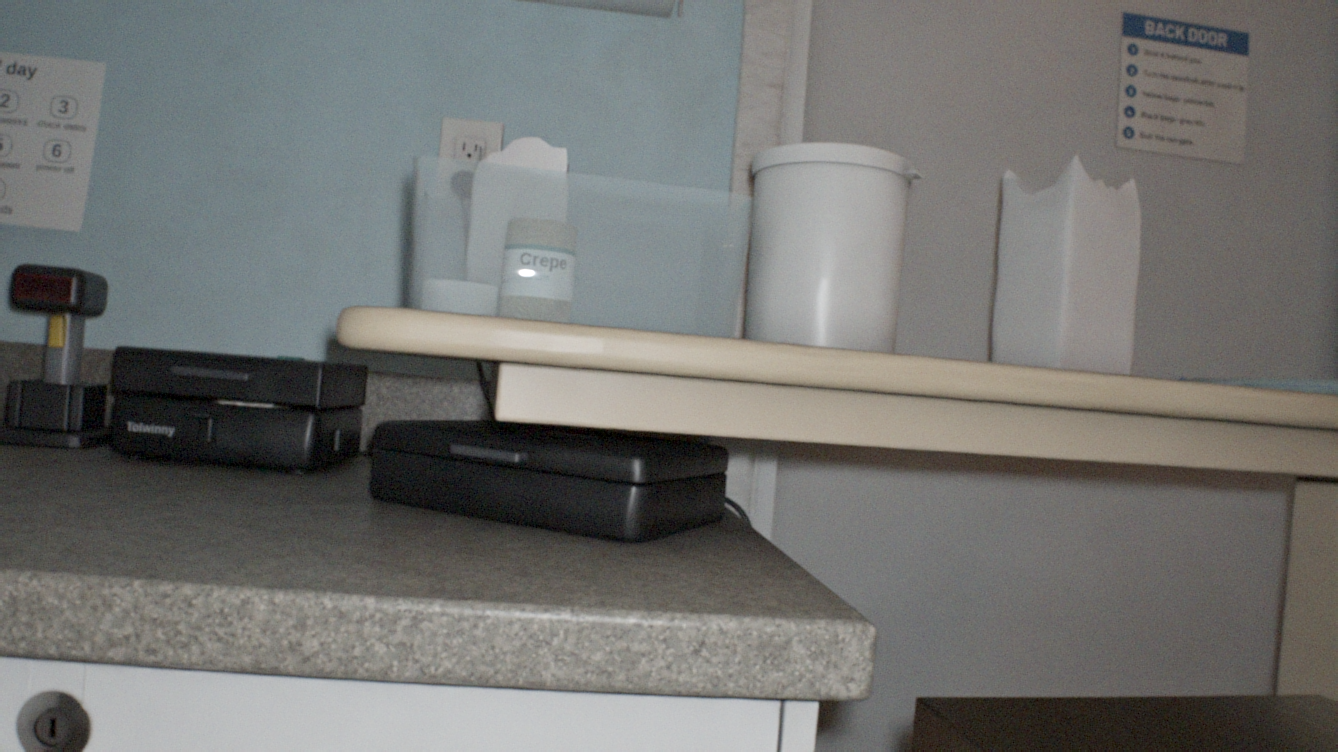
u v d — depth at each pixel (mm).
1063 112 1295
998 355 933
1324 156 1344
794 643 440
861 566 1257
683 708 459
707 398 579
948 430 612
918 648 1266
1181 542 1312
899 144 1267
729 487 1074
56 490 618
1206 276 1319
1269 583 1329
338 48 1042
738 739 462
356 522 604
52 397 862
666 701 458
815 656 441
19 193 996
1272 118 1334
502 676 424
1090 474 1296
